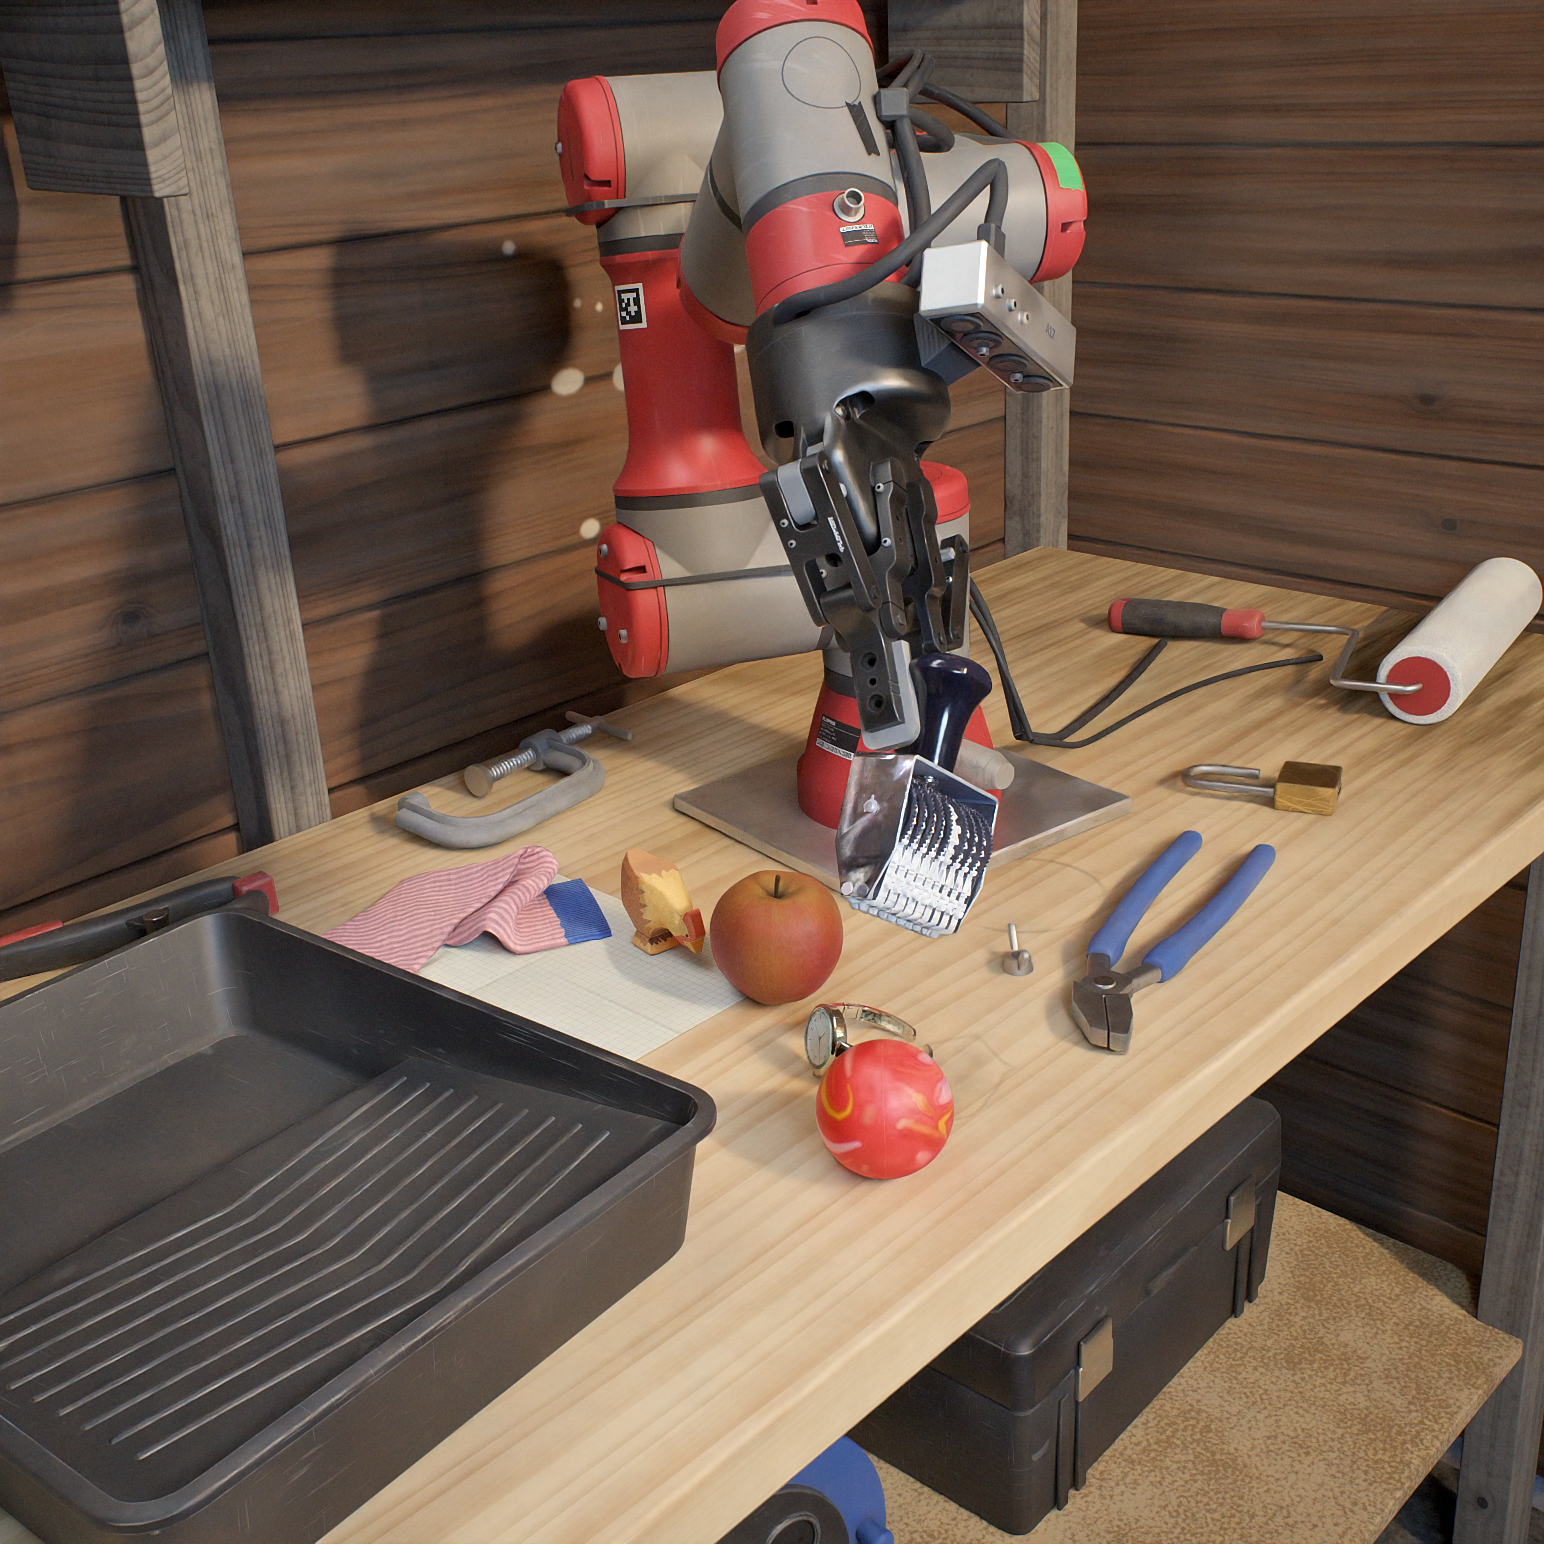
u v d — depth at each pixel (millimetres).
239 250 1051
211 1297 674
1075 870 1062
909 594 694
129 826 1133
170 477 1101
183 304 1034
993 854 1063
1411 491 1495
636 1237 715
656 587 1003
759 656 1053
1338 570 1561
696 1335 702
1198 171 1536
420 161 1176
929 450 1628
